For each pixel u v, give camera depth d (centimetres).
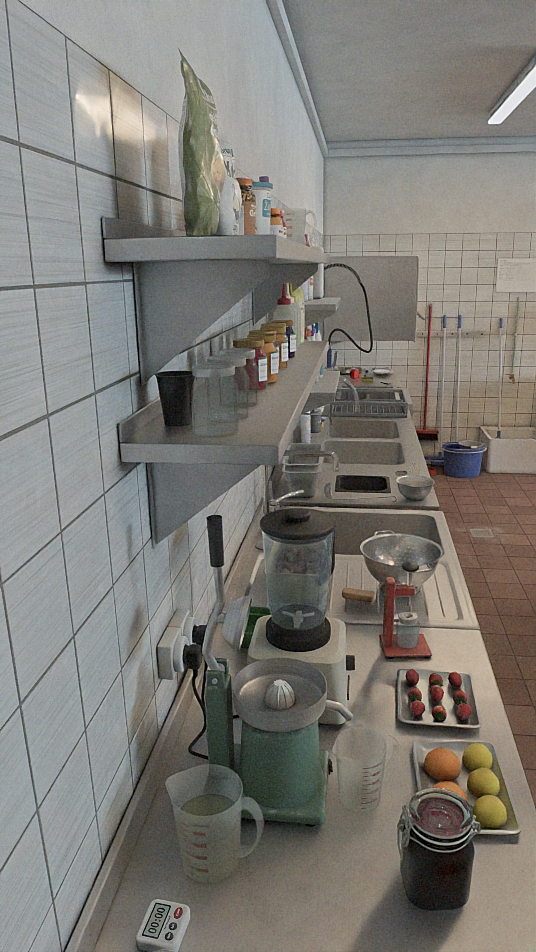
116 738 105.9
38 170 75.6
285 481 306.6
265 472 238.4
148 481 118.4
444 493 557.3
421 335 630.9
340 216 610.8
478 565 422.6
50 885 83.2
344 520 262.5
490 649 329.7
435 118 501.6
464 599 191.0
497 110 447.5
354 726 139.2
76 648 90.0
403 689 150.0
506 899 99.4
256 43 224.2
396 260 452.3
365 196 602.9
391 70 376.3
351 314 466.8
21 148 71.7
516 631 345.4
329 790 122.0
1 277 68.6
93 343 93.1
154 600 124.7
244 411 124.8
